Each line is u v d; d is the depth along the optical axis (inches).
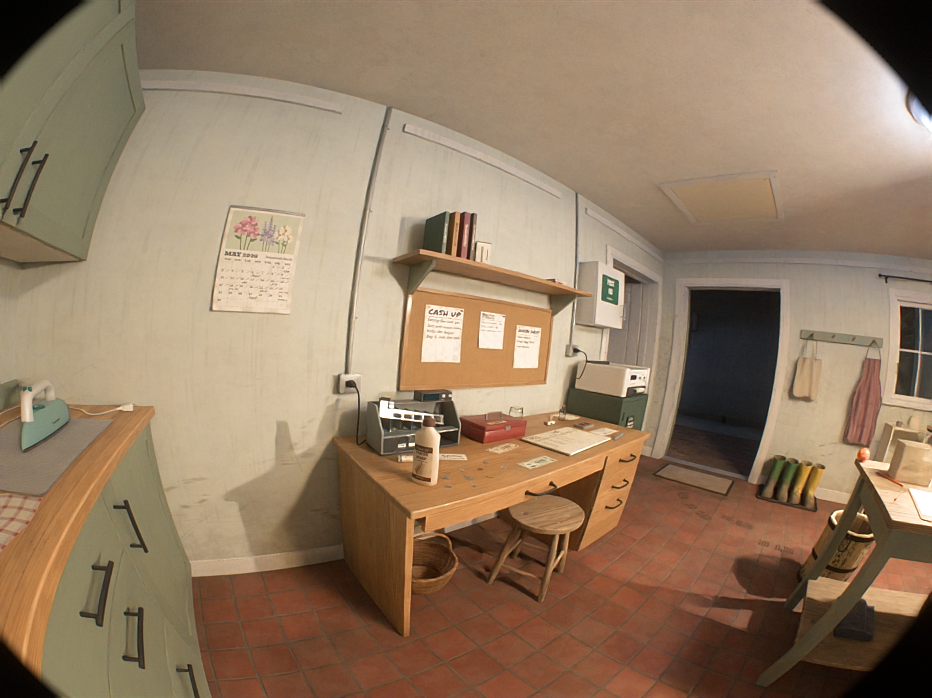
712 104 28.22
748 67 16.20
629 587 43.53
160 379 33.81
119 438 20.90
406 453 45.49
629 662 24.89
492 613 39.79
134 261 29.33
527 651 30.55
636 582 44.68
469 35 25.83
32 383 20.78
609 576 47.90
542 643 32.06
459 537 63.94
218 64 24.69
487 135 54.70
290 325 43.94
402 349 54.05
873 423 45.15
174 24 11.58
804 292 69.52
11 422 13.57
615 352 127.21
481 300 62.16
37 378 21.38
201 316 36.41
